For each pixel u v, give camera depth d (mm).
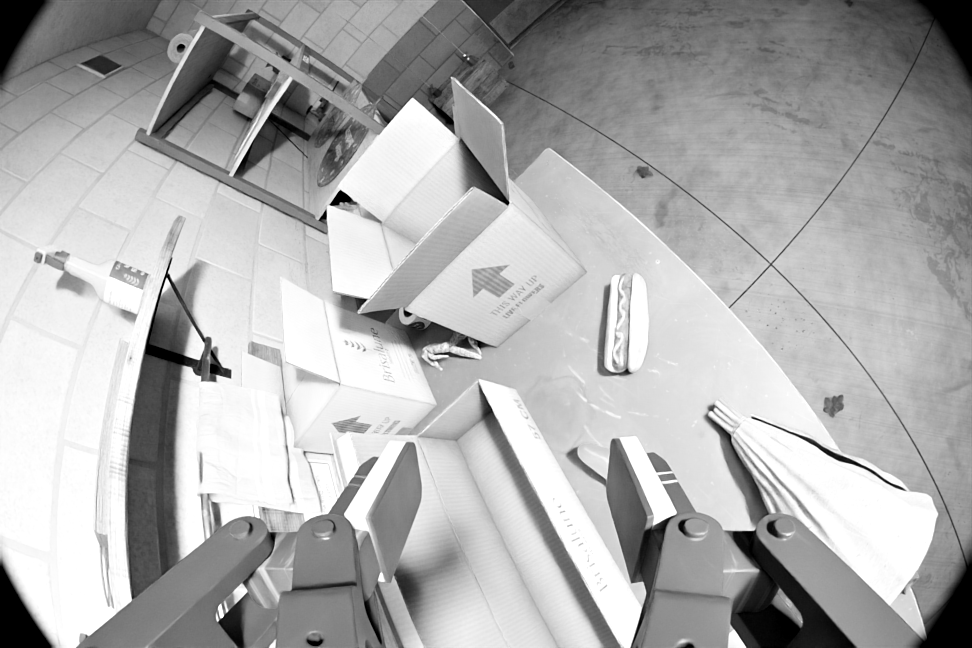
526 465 495
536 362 654
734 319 461
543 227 554
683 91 1586
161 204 800
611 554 465
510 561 548
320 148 1734
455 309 591
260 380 710
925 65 586
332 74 2241
